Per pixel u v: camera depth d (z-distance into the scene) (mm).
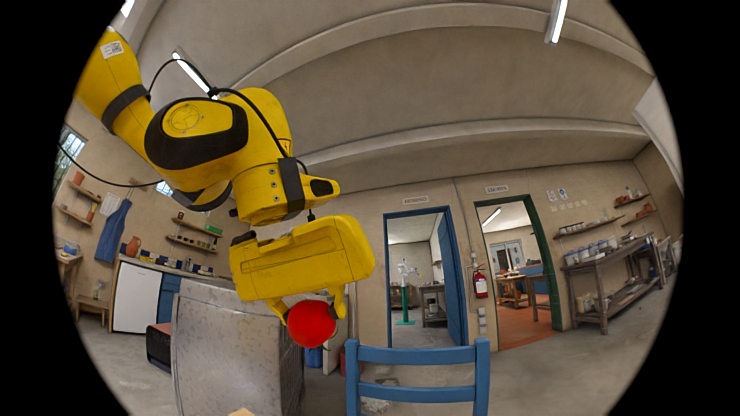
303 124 1534
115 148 753
